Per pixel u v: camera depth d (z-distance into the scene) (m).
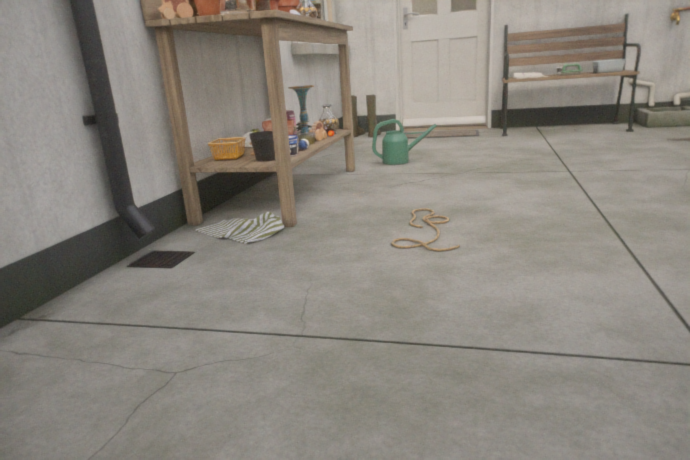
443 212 2.299
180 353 1.283
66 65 1.702
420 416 1.002
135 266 1.878
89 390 1.160
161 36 2.101
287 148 2.145
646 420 0.960
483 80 4.845
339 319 1.398
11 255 1.515
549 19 4.426
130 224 1.884
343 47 3.065
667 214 2.078
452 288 1.541
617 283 1.509
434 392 1.070
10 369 1.269
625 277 1.544
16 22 1.526
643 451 0.889
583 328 1.279
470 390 1.070
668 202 2.230
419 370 1.148
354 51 4.876
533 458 0.885
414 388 1.087
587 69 4.475
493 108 4.745
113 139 1.804
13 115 1.516
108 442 0.992
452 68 4.887
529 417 0.982
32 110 1.578
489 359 1.173
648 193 2.381
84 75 1.777
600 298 1.425
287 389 1.111
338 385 1.113
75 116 1.740
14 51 1.519
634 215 2.092
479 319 1.352
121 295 1.647
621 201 2.288
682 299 1.395
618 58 4.275
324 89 4.476
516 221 2.112
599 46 4.299
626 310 1.354
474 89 4.899
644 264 1.626
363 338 1.295
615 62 4.052
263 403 1.071
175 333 1.383
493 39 4.571
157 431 1.011
